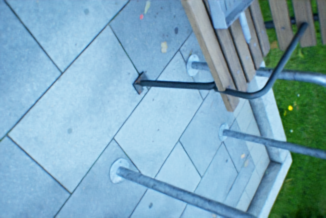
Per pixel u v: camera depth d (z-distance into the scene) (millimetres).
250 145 2743
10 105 1227
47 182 1389
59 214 1457
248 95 1354
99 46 1482
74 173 1483
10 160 1258
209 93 2186
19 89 1243
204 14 1234
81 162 1503
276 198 3072
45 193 1390
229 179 2566
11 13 1181
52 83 1341
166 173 1974
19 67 1231
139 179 1570
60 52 1345
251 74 1576
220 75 1377
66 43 1359
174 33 1842
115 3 1513
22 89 1251
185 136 2060
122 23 1559
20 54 1226
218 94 2269
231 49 1411
